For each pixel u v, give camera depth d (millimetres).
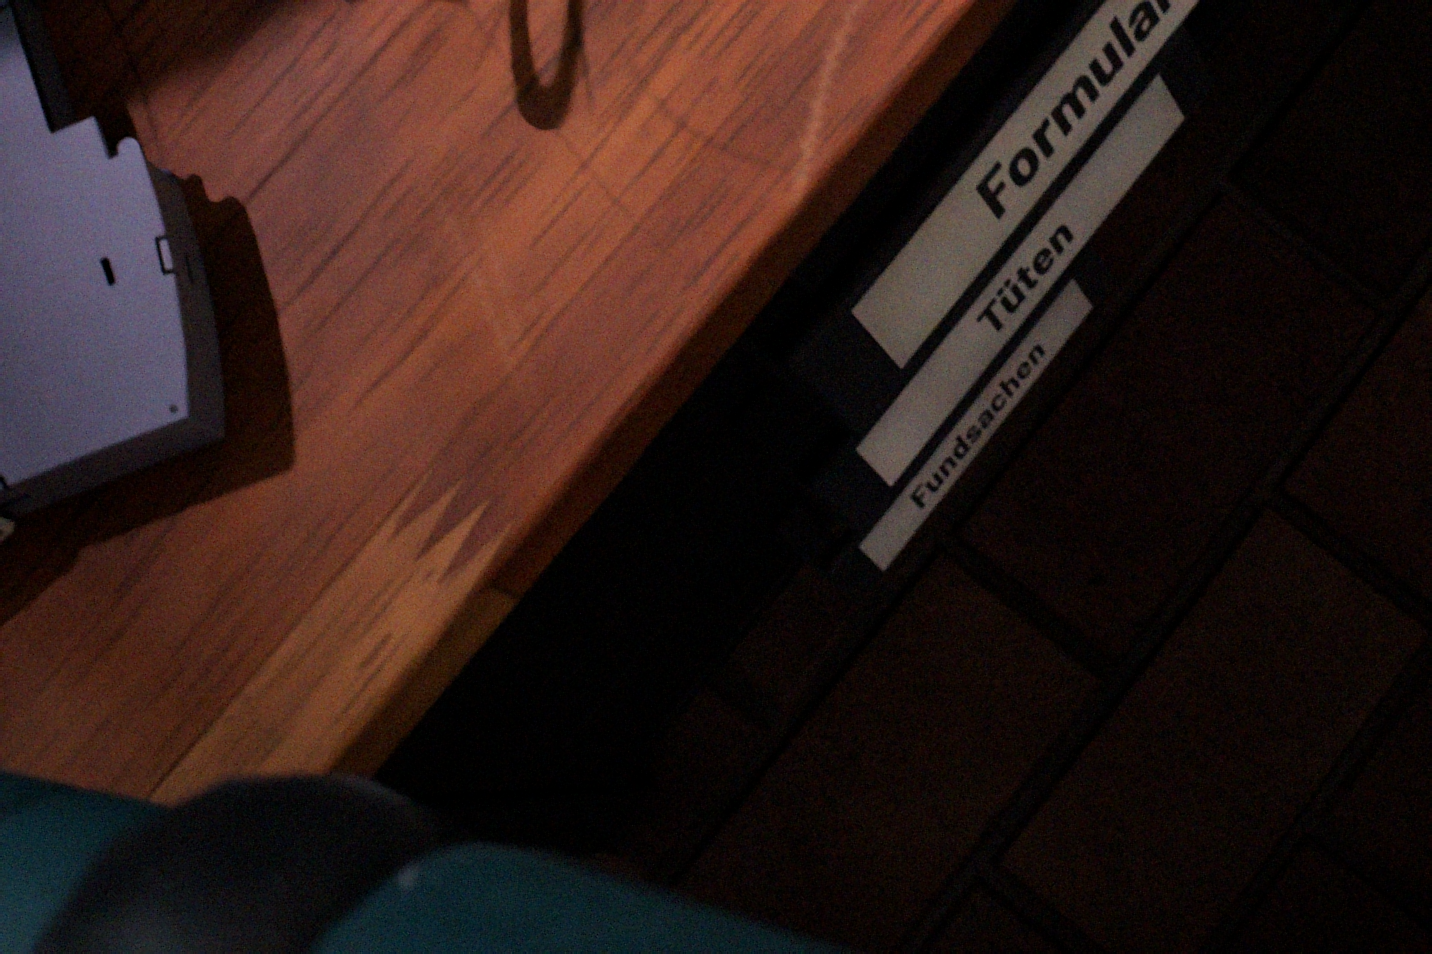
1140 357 1261
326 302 303
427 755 518
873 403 413
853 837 1179
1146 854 1181
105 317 284
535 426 299
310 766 285
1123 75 430
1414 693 1213
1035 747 1196
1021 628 1215
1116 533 1231
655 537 599
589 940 83
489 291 304
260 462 296
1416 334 1270
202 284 299
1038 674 1208
